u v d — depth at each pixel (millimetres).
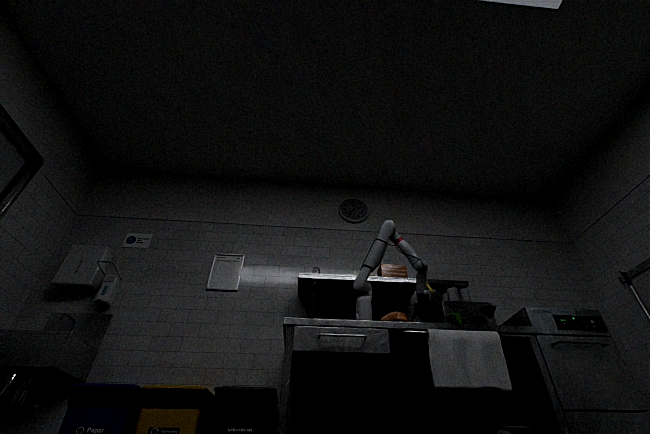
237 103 2601
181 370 2178
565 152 2984
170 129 2794
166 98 2568
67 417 1629
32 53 2295
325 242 2886
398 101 2586
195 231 2830
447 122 2737
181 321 2367
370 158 3042
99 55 2310
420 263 2043
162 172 3182
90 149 2947
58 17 2121
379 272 2553
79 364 2021
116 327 2301
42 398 2008
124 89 2510
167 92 2529
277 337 2362
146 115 2687
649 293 2404
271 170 3160
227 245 2777
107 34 2201
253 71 2398
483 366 1621
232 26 2162
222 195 3094
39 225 2437
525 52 2290
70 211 2744
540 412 1857
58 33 2197
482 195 3413
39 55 2310
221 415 1695
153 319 2357
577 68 2379
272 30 2181
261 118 2708
